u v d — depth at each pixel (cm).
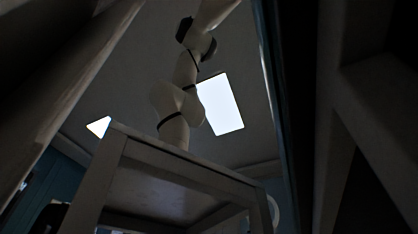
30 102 46.5
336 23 12.1
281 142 31.0
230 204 48.4
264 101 309.0
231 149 402.1
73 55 61.7
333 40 13.1
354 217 45.6
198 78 280.5
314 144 25.5
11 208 273.0
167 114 62.1
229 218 47.0
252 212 40.6
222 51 250.8
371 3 10.6
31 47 61.0
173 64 265.2
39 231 152.1
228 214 47.7
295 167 30.4
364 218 46.0
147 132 368.0
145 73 276.1
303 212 43.9
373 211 42.8
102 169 25.6
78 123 353.3
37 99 45.4
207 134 369.2
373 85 11.3
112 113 333.7
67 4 67.8
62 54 72.9
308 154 27.8
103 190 24.3
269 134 366.2
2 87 58.4
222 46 246.0
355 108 11.8
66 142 369.2
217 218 51.3
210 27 76.7
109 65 267.9
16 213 304.1
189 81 75.8
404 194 9.3
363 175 31.8
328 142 19.6
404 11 14.5
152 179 41.0
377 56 12.4
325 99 17.3
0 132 41.0
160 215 56.6
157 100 64.9
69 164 402.2
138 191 45.3
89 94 304.9
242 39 239.3
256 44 243.4
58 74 53.1
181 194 46.1
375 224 48.9
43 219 158.7
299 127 23.8
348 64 13.2
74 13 80.3
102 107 324.2
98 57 47.7
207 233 56.3
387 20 11.2
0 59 48.4
